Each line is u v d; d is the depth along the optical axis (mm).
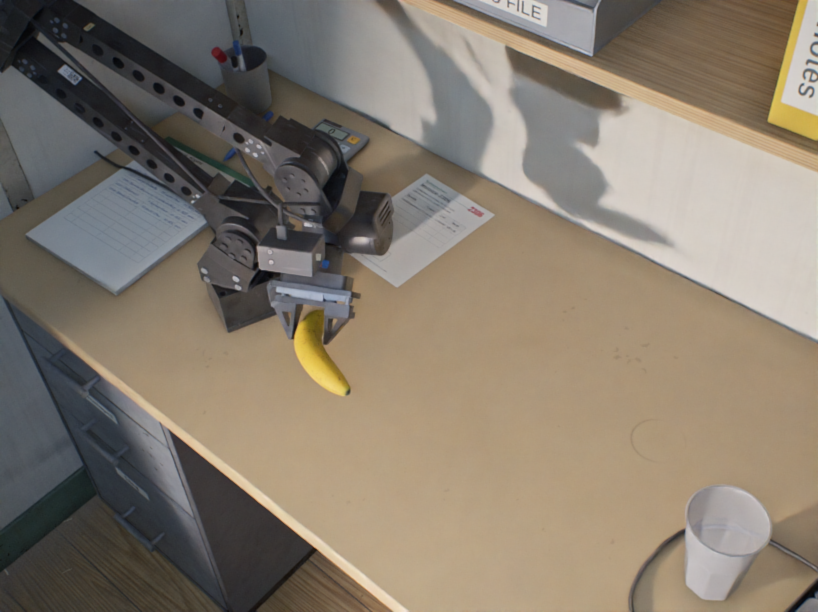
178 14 1757
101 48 1234
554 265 1494
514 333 1409
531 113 1491
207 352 1417
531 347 1390
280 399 1353
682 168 1358
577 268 1487
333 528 1215
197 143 1741
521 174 1582
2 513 1989
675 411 1304
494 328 1417
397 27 1583
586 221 1544
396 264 1514
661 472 1243
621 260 1493
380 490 1247
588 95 1396
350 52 1700
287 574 1987
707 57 992
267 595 1964
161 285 1512
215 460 1300
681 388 1328
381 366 1382
